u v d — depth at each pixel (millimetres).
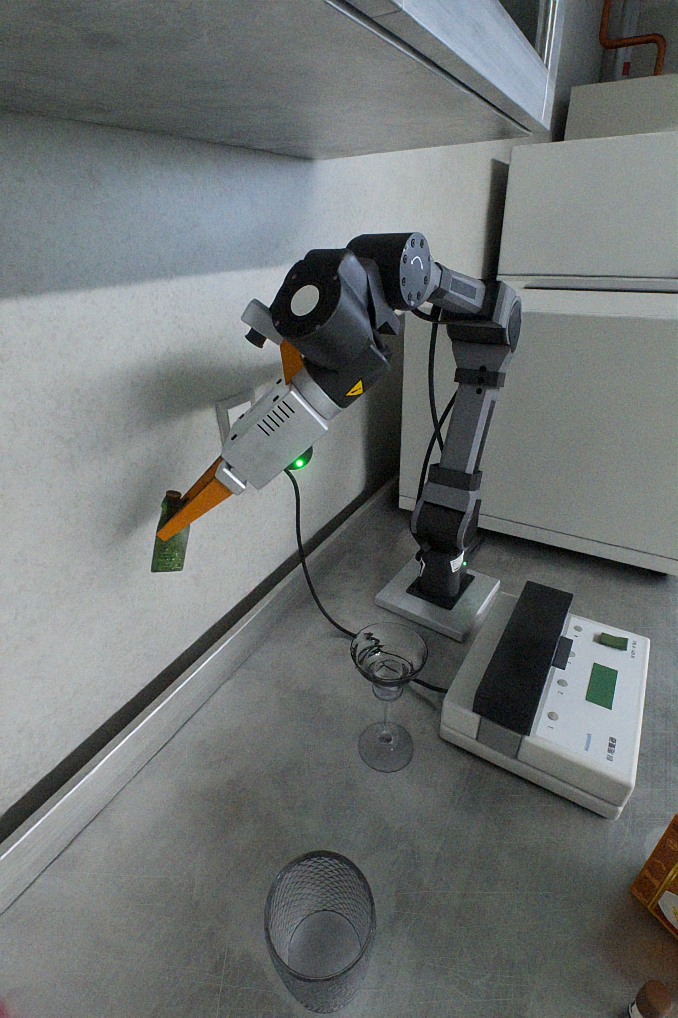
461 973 380
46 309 403
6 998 372
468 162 1141
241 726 586
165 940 405
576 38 1815
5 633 435
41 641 468
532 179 1242
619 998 362
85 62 261
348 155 625
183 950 398
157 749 557
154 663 612
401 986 374
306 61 278
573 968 379
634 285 913
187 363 548
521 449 810
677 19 2191
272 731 579
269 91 333
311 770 535
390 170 837
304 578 771
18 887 431
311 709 604
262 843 470
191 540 620
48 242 392
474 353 647
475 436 666
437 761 539
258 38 242
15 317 384
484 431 674
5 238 364
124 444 501
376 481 1096
